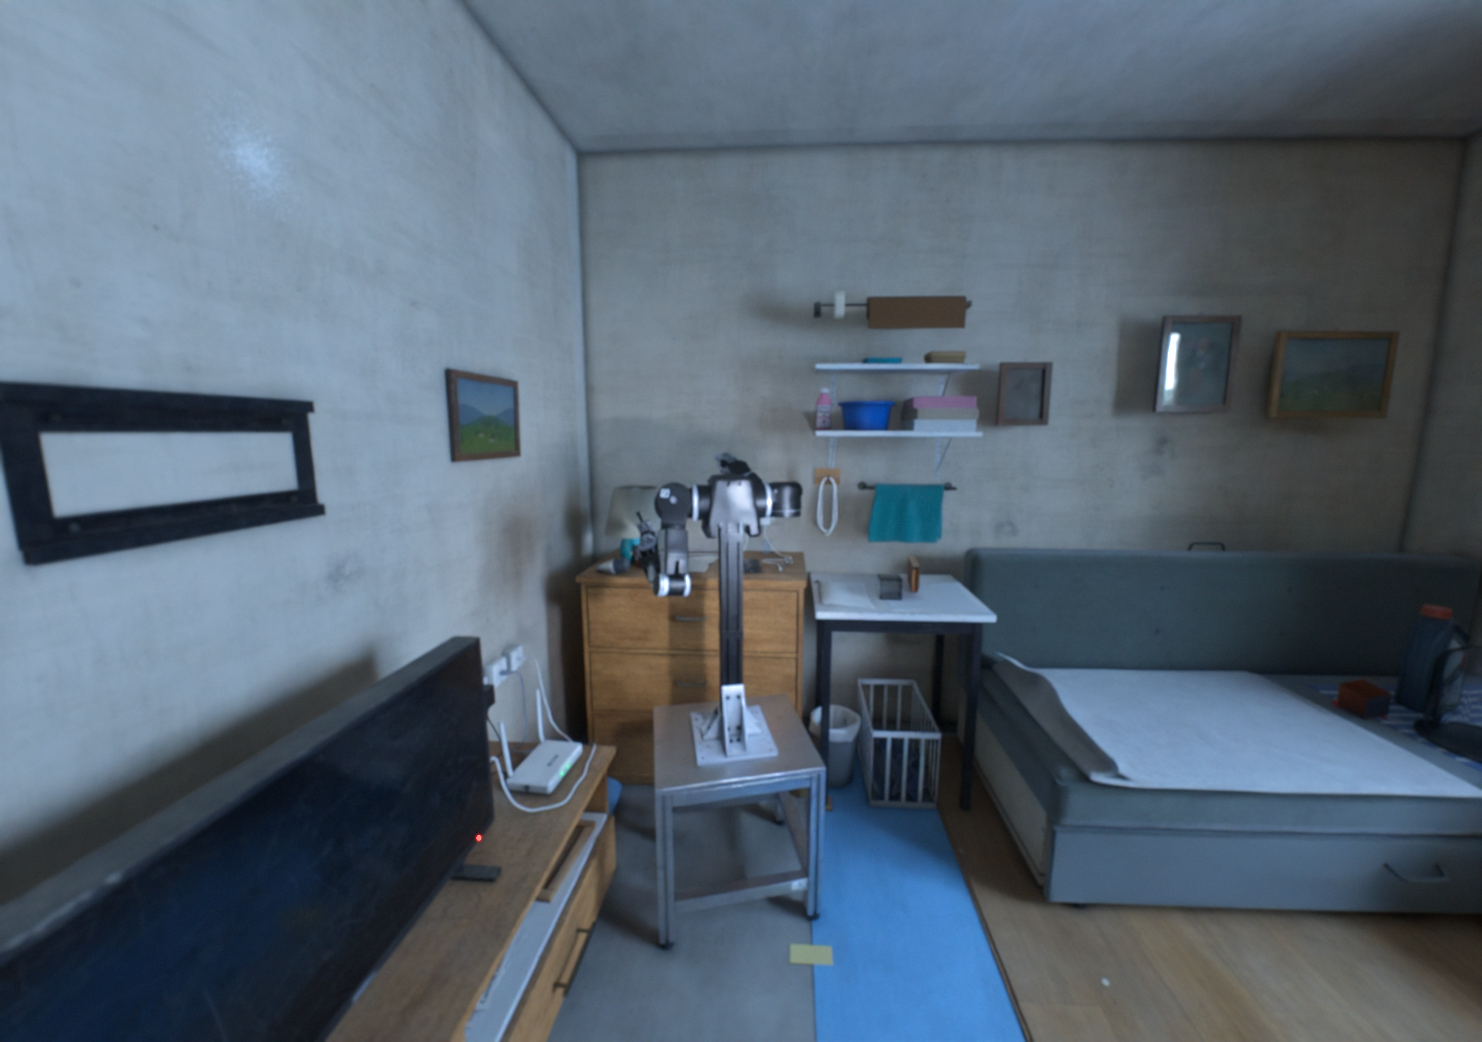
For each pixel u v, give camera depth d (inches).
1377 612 76.09
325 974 27.83
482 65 59.04
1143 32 58.72
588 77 67.33
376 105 44.02
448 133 53.43
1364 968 49.56
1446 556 76.56
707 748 56.23
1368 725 62.89
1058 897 55.51
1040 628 79.58
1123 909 56.68
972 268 84.61
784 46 61.77
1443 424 80.64
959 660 84.96
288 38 36.05
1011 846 65.78
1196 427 85.76
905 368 75.14
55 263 24.59
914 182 83.39
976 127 77.98
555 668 79.95
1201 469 86.62
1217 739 60.17
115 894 18.89
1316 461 85.28
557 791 51.20
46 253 24.27
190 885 21.39
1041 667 80.41
